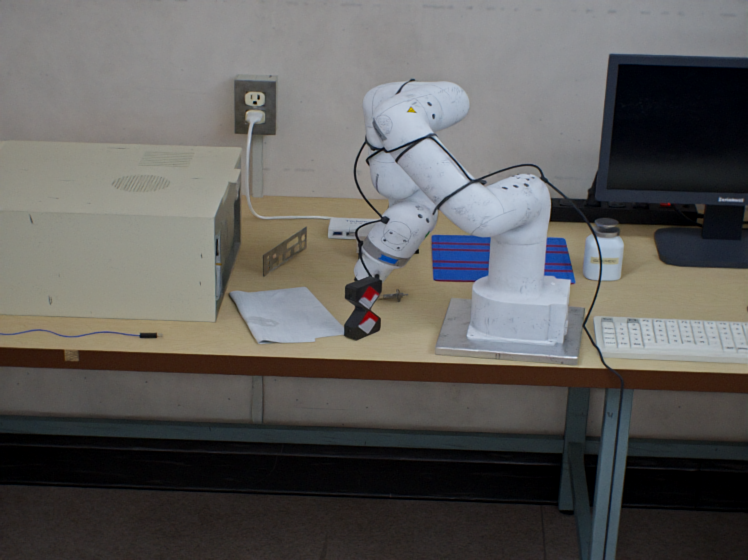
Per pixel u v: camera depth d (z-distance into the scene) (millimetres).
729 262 3068
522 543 3509
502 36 3217
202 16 3224
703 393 3537
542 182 2674
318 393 3575
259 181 3353
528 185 2645
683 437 3586
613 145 3058
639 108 3025
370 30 3223
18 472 3674
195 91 3291
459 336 2746
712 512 3640
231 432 3566
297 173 3357
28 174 2901
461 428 3598
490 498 3654
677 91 3009
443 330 2766
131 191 2833
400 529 3550
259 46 3246
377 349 2728
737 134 3039
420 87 2673
